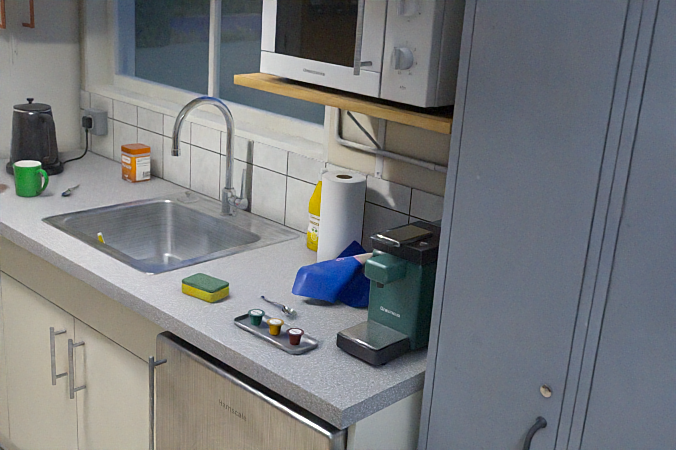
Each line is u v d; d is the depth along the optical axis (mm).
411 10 1526
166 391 1898
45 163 2780
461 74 1415
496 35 1356
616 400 1323
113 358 2119
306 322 1842
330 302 1955
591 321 1329
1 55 2885
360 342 1678
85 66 3083
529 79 1329
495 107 1381
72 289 2204
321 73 1730
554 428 1413
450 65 1586
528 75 1329
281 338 1752
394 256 1702
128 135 2953
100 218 2477
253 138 2508
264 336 1736
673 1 1155
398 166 2140
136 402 2079
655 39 1182
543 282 1377
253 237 2382
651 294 1252
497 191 1407
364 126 2195
